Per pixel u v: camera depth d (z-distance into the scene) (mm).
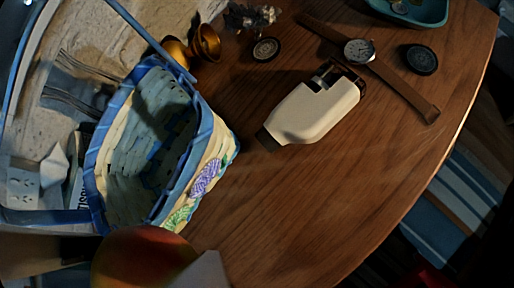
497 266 483
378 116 189
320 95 181
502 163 604
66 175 210
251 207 218
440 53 172
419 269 546
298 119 184
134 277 53
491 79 693
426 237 711
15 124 151
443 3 159
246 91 258
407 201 160
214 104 274
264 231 206
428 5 180
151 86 206
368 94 198
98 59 234
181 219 174
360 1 227
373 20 213
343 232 177
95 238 70
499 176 602
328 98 178
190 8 299
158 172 271
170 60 138
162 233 79
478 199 633
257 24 248
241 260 207
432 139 162
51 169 189
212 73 292
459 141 743
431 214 729
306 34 245
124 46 257
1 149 136
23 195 182
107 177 200
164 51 129
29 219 83
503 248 495
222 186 238
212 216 234
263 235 205
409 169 166
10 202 156
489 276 491
